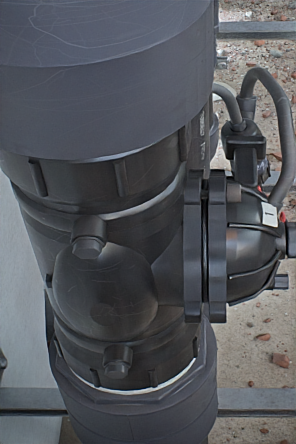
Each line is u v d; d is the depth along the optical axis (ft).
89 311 1.704
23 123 1.255
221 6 8.042
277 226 1.756
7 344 3.686
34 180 1.432
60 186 1.436
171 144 1.455
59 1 1.063
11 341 3.757
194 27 1.232
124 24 1.123
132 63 1.183
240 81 7.202
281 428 4.860
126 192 1.455
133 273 1.639
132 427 2.196
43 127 1.254
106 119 1.250
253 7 8.019
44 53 1.131
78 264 1.610
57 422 4.794
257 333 5.337
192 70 1.294
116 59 1.164
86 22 1.098
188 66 1.276
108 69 1.173
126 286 1.649
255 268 1.727
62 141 1.277
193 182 1.687
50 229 1.600
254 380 5.092
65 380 2.199
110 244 1.595
